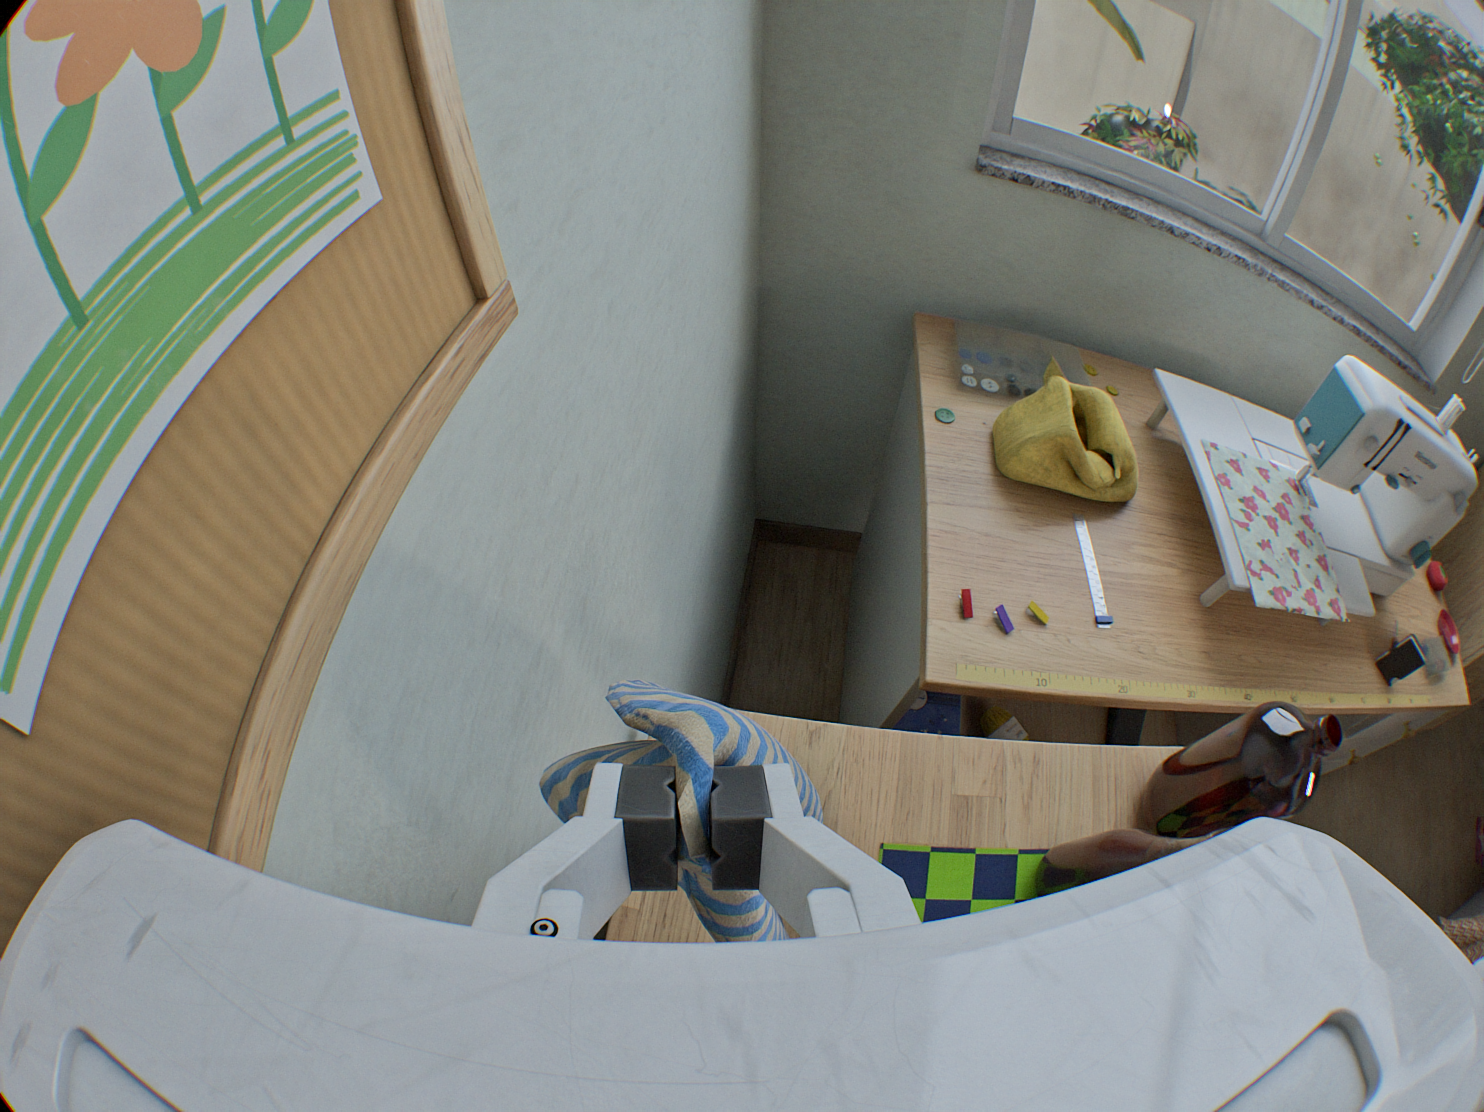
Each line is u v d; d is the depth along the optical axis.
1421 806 0.908
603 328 0.283
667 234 0.355
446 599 0.181
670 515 0.512
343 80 0.064
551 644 0.281
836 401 1.060
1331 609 0.440
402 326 0.117
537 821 0.276
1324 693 0.473
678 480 0.524
